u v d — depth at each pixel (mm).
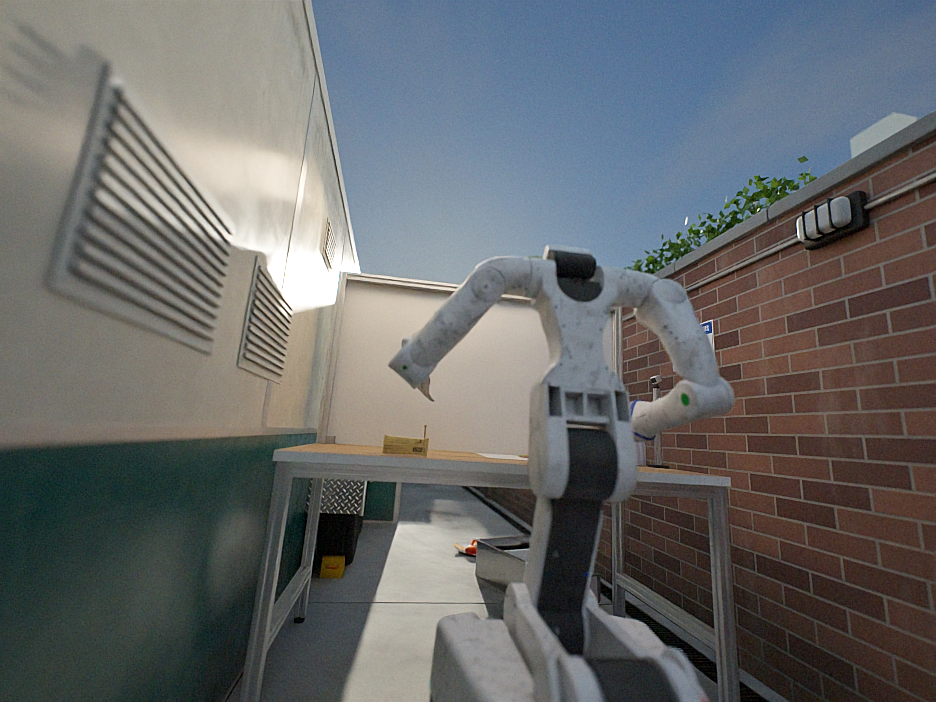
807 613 1483
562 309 1035
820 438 1494
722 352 1971
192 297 808
